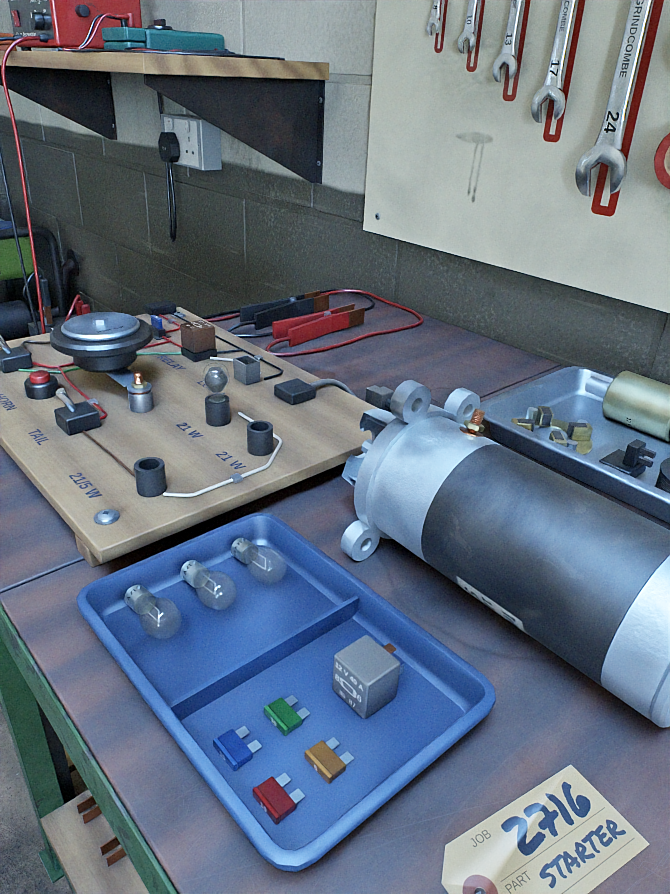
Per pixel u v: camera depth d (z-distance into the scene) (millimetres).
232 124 941
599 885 294
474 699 365
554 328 836
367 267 1055
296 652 400
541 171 766
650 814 323
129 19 994
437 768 341
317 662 394
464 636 423
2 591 443
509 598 385
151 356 731
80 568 464
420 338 896
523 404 689
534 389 697
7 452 561
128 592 421
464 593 458
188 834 306
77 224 1887
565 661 408
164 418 605
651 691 329
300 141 1026
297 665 392
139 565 433
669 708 328
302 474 541
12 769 1293
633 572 341
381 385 756
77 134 1706
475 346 878
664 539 355
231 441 573
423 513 424
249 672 378
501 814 320
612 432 669
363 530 470
